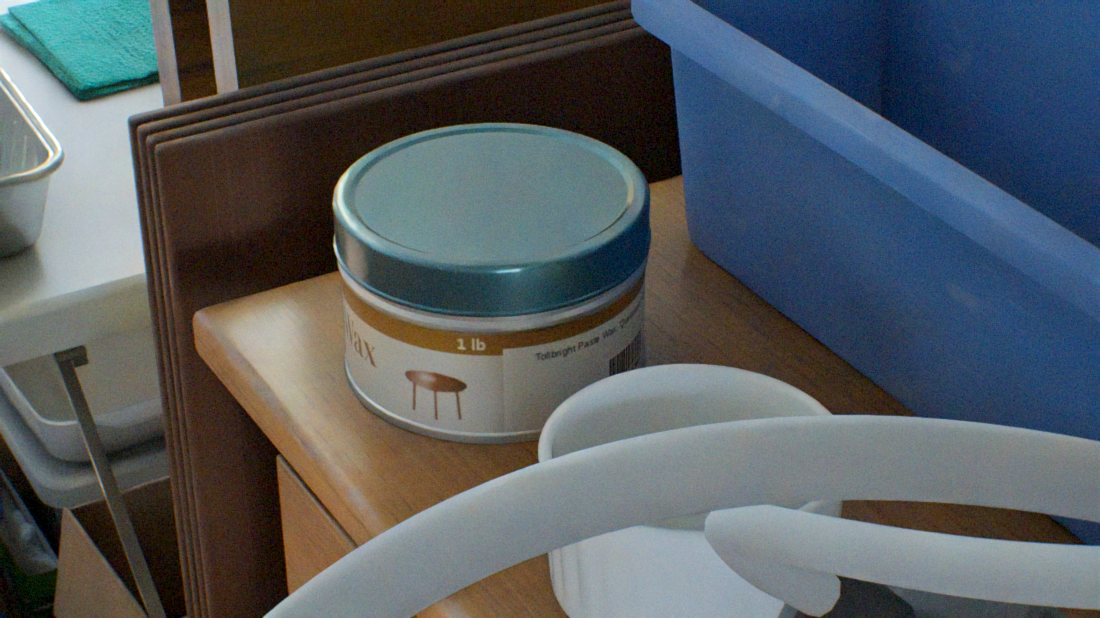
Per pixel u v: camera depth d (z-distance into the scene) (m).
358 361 0.730
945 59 0.822
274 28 0.967
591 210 0.714
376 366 0.720
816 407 0.642
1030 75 0.781
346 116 0.848
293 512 0.792
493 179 0.733
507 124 0.769
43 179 1.173
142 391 2.172
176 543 2.000
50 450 2.061
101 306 1.170
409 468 0.703
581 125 0.909
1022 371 0.660
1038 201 0.796
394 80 0.865
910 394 0.722
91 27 1.442
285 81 0.865
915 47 0.837
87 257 1.196
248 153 0.833
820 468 0.173
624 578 0.603
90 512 1.932
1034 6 0.769
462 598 0.644
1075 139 0.769
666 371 0.661
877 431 0.176
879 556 0.260
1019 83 0.788
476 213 0.713
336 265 0.877
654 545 0.591
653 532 0.590
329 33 0.982
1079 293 0.601
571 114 0.904
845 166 0.710
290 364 0.758
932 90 0.835
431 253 0.690
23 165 1.225
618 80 0.909
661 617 0.606
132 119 0.837
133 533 1.505
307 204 0.857
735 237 0.793
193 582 0.939
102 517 1.942
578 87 0.900
